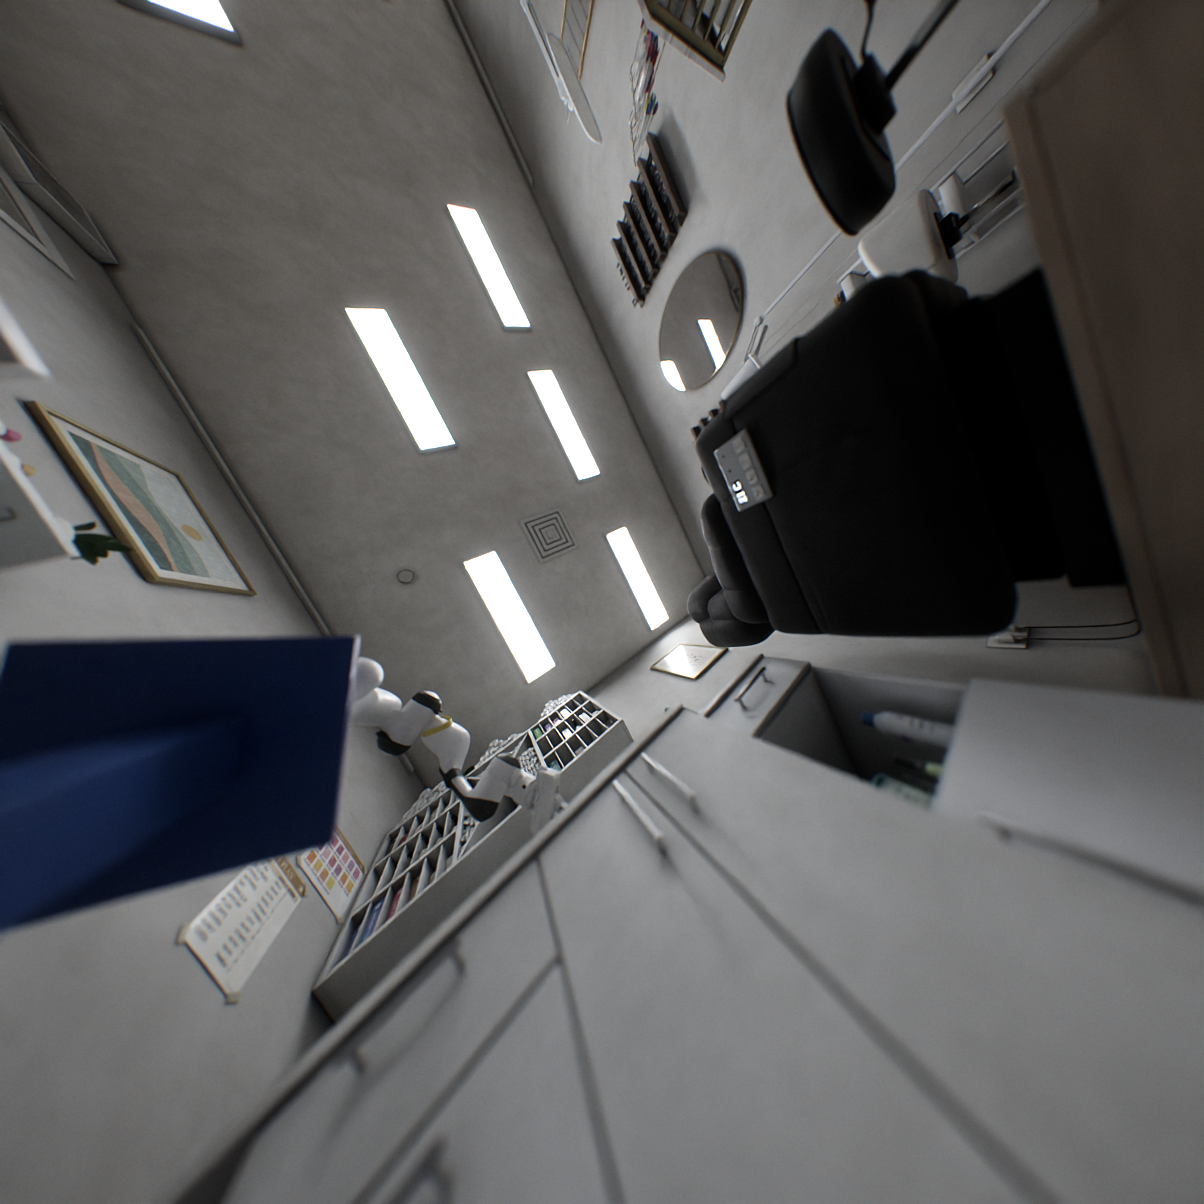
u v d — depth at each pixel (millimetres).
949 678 1010
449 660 2021
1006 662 966
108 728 340
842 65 523
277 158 1928
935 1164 166
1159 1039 168
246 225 1807
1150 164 283
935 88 1108
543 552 2439
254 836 381
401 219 2256
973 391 478
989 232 1124
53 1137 385
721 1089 218
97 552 695
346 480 1878
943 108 1112
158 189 1643
